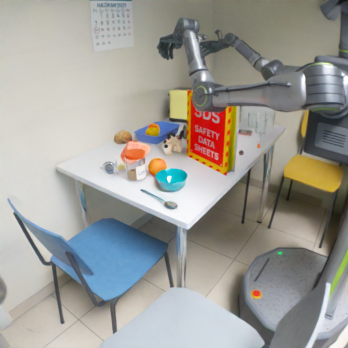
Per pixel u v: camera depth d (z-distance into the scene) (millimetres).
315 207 2154
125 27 1401
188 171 1183
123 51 1450
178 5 1694
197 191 1039
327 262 971
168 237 1922
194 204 964
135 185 1090
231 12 1979
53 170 1306
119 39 1396
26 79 1054
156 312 894
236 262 1680
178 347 773
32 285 1346
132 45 1485
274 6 1754
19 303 1291
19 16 925
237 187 2492
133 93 1612
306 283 1169
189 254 1766
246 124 1748
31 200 1240
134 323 857
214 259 1715
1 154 1056
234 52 2119
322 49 1680
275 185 2360
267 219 2054
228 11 1990
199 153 1240
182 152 1362
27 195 1215
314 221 1990
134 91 1614
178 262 1059
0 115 1006
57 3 1040
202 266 1667
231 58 2158
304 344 421
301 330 494
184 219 890
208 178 1125
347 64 600
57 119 1247
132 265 1095
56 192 1354
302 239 1821
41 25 1021
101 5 1227
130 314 1363
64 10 1081
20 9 916
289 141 2134
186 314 881
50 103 1190
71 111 1299
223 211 2174
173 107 1747
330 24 1562
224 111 1039
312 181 1656
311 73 575
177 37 1065
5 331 1198
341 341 1084
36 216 1285
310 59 1768
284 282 1193
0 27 878
